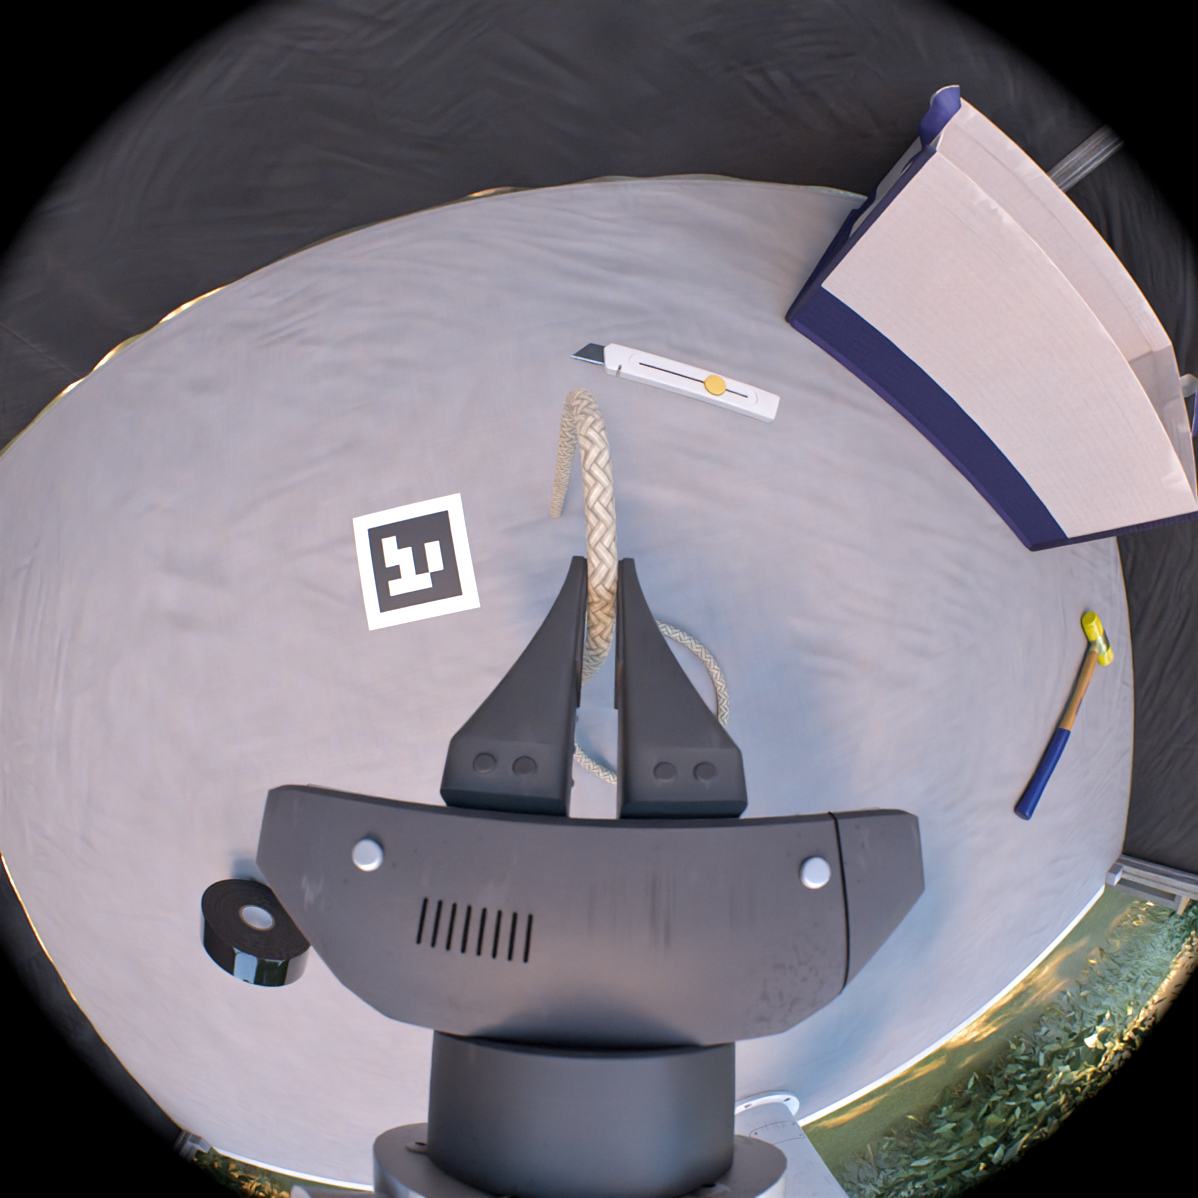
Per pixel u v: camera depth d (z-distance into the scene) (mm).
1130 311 256
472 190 382
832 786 392
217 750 329
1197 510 198
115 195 152
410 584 361
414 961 63
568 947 67
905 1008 392
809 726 392
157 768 317
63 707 299
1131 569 467
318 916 66
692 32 209
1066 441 295
